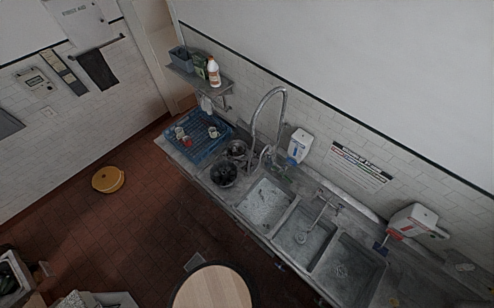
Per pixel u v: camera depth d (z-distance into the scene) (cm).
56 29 189.1
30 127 214.0
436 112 85.7
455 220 113.9
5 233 248.3
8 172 220.7
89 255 238.5
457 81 74.8
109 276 228.3
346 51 93.7
